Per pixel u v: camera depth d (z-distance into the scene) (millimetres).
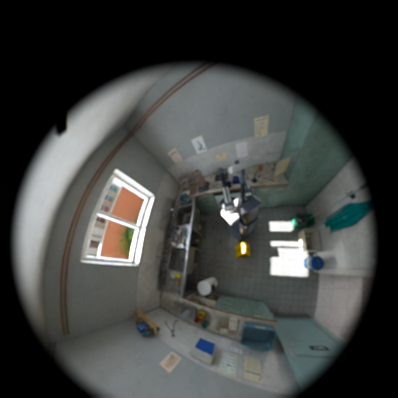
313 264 978
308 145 427
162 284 1821
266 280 1604
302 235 1244
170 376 433
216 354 724
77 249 618
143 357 566
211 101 509
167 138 1048
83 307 595
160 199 1721
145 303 1425
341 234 571
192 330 1161
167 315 1479
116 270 1032
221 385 366
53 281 386
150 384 327
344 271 492
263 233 1828
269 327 758
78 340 407
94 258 857
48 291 331
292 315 1102
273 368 418
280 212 1679
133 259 1402
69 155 247
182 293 1542
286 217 1593
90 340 487
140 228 1510
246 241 1997
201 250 2308
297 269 1310
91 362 300
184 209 2098
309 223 1232
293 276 1327
